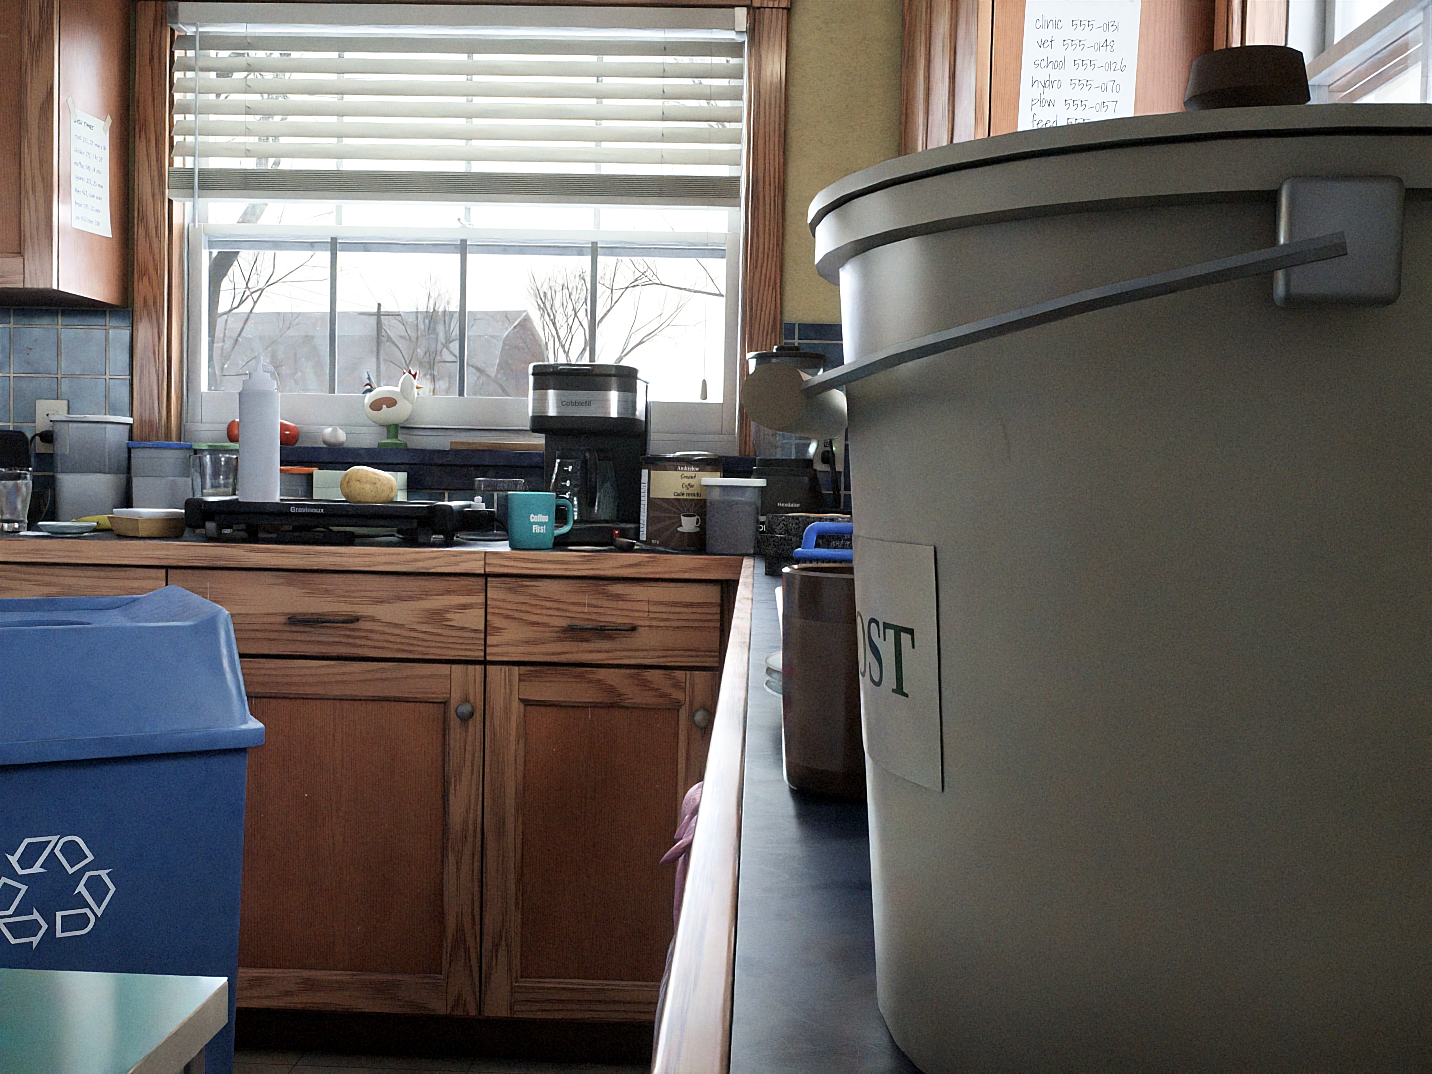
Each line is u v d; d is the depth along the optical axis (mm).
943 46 2205
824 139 2928
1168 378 264
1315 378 255
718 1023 356
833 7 2914
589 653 2388
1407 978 268
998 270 283
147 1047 736
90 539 2409
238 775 1865
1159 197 257
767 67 2905
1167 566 268
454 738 2401
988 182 276
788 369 326
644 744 2402
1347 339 254
